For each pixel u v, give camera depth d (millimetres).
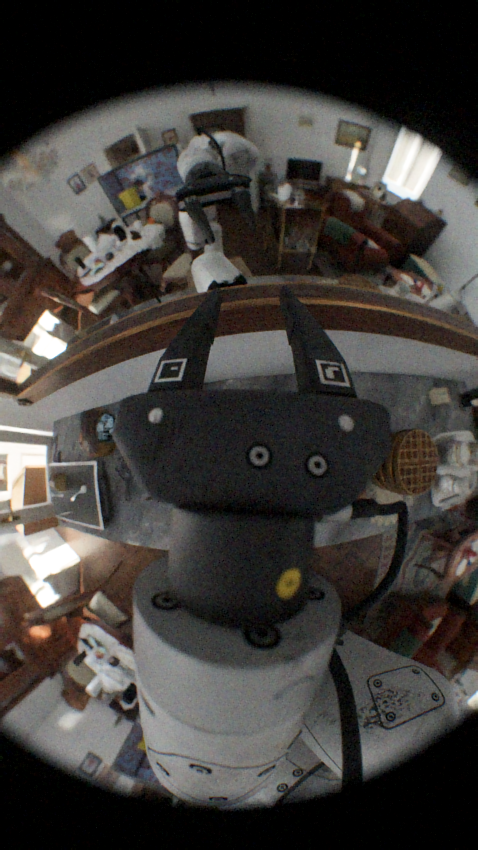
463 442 254
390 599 962
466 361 209
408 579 951
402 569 989
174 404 57
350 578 1100
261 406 53
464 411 309
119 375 368
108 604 942
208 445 50
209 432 52
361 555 1110
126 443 56
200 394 57
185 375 71
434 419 346
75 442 544
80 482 470
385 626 772
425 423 354
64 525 532
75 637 658
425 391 358
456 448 271
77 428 548
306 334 73
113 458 505
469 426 303
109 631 668
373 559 1080
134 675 555
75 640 658
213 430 52
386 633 709
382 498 368
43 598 1032
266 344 314
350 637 52
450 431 327
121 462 475
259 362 387
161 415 55
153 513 467
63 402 439
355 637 51
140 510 475
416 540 996
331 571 1144
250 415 52
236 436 50
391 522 355
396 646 518
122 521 483
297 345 80
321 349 68
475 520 646
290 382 437
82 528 512
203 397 57
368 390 399
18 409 381
